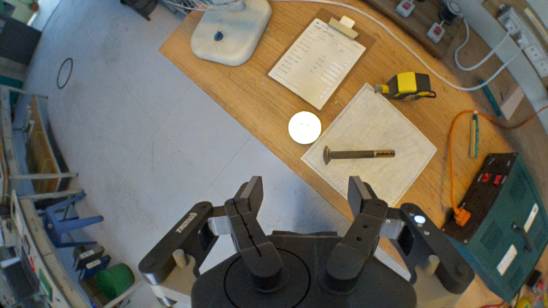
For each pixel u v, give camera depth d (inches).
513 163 10.56
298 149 17.36
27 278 25.98
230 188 49.81
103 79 58.44
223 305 2.12
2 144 30.94
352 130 16.74
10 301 28.31
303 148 17.31
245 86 18.23
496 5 10.04
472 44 15.06
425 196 15.61
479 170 14.74
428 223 3.17
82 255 45.98
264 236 3.13
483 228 10.94
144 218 53.27
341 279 2.11
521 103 13.75
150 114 54.13
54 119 63.63
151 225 52.84
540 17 6.25
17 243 28.65
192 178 51.35
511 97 13.79
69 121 61.09
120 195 54.94
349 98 16.92
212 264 49.79
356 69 16.91
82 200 58.17
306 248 3.10
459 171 15.14
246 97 18.17
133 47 56.84
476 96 14.99
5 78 58.70
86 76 60.48
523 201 10.19
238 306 2.11
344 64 16.95
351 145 16.71
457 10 12.55
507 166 11.14
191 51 19.24
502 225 10.57
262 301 2.19
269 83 17.93
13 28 49.99
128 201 54.36
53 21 73.02
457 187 15.11
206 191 50.67
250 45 17.20
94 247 56.84
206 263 50.03
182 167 51.88
